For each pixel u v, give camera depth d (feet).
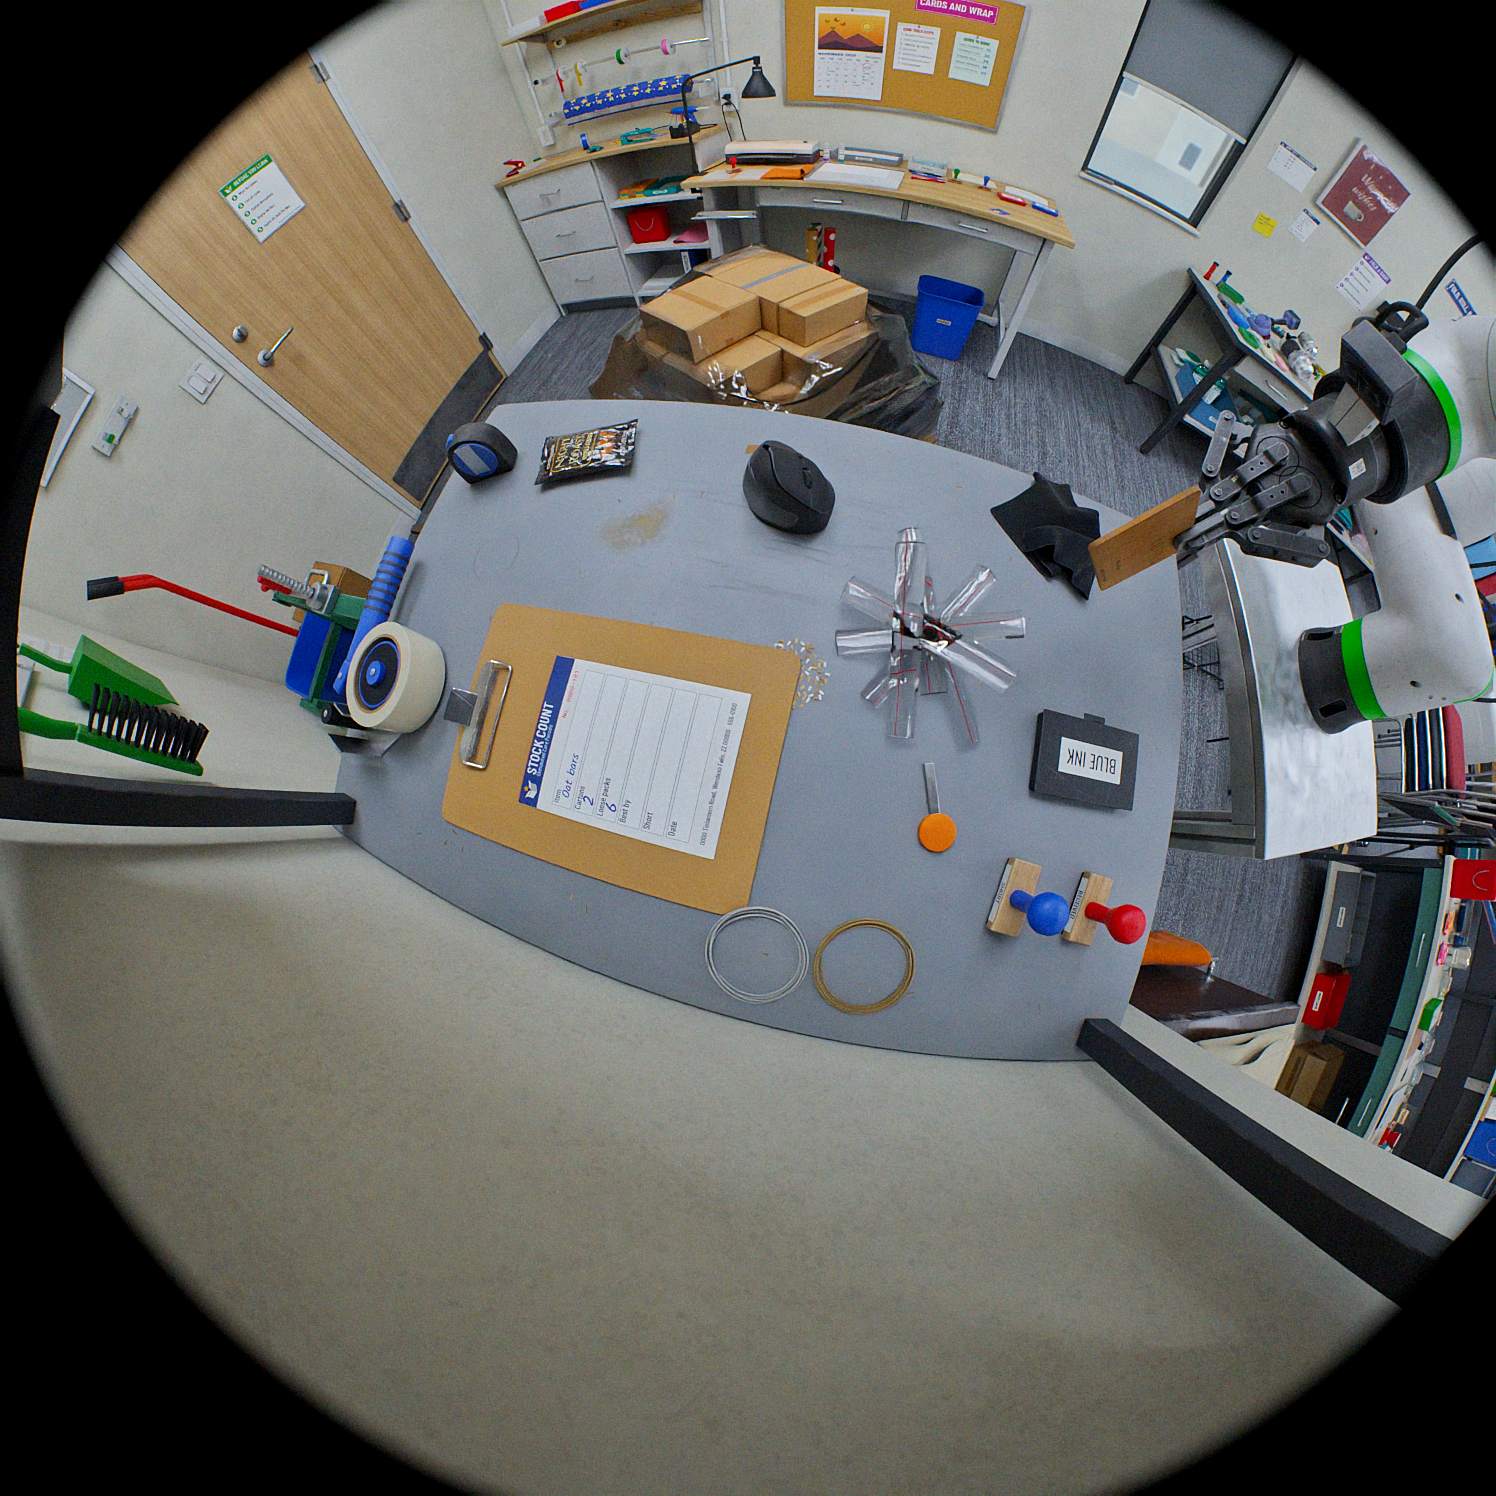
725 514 1.202
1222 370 2.799
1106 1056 0.816
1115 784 1.032
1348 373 0.217
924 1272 0.309
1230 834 1.178
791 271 2.726
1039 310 4.594
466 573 1.186
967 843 1.055
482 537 1.207
